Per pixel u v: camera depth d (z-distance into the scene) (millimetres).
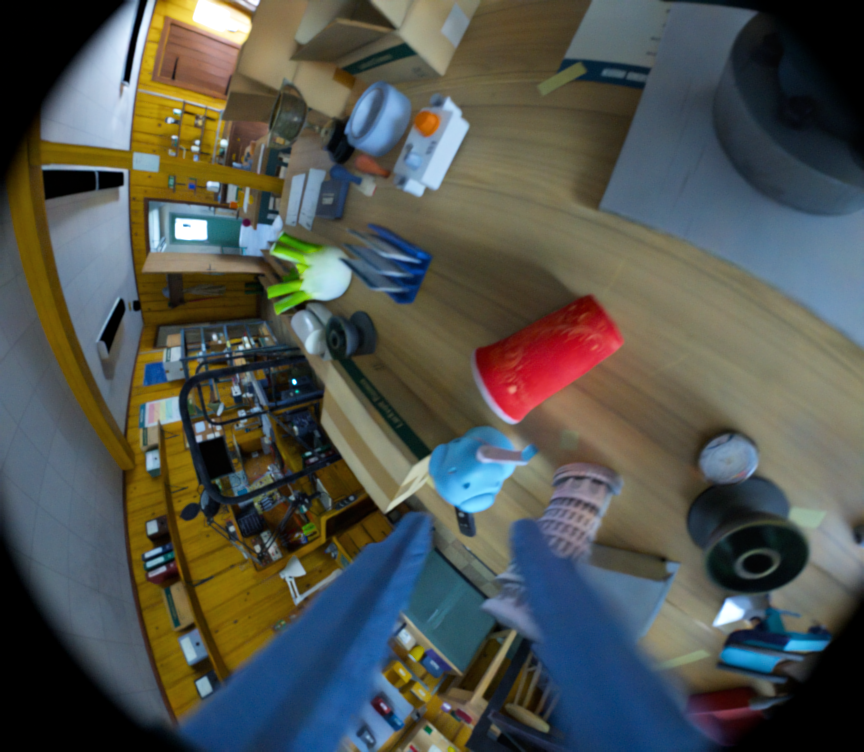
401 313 346
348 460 355
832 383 79
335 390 338
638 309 171
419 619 1292
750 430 123
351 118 293
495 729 677
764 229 94
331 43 173
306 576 1512
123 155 619
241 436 2314
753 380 120
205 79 1667
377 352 397
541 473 249
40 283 509
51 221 564
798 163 53
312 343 429
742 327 122
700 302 140
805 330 90
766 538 96
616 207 158
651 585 150
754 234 99
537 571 51
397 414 307
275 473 1722
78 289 963
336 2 175
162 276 2737
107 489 974
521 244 225
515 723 295
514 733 288
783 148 55
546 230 207
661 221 140
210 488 583
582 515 157
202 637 741
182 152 2060
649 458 178
